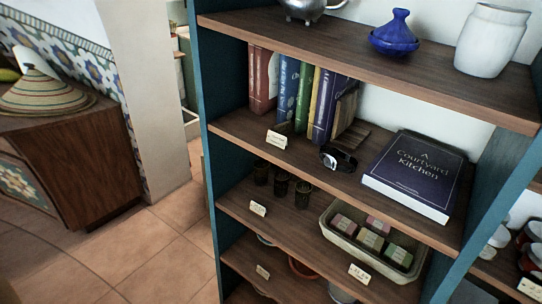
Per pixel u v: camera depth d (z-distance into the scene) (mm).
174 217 2108
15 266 1813
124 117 1794
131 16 1563
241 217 889
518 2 595
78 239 1912
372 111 868
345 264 802
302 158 695
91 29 1542
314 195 1004
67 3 1529
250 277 1036
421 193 600
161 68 1823
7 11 1816
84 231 1944
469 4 636
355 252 807
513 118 392
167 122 2014
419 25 705
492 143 664
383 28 552
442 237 551
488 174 567
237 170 977
